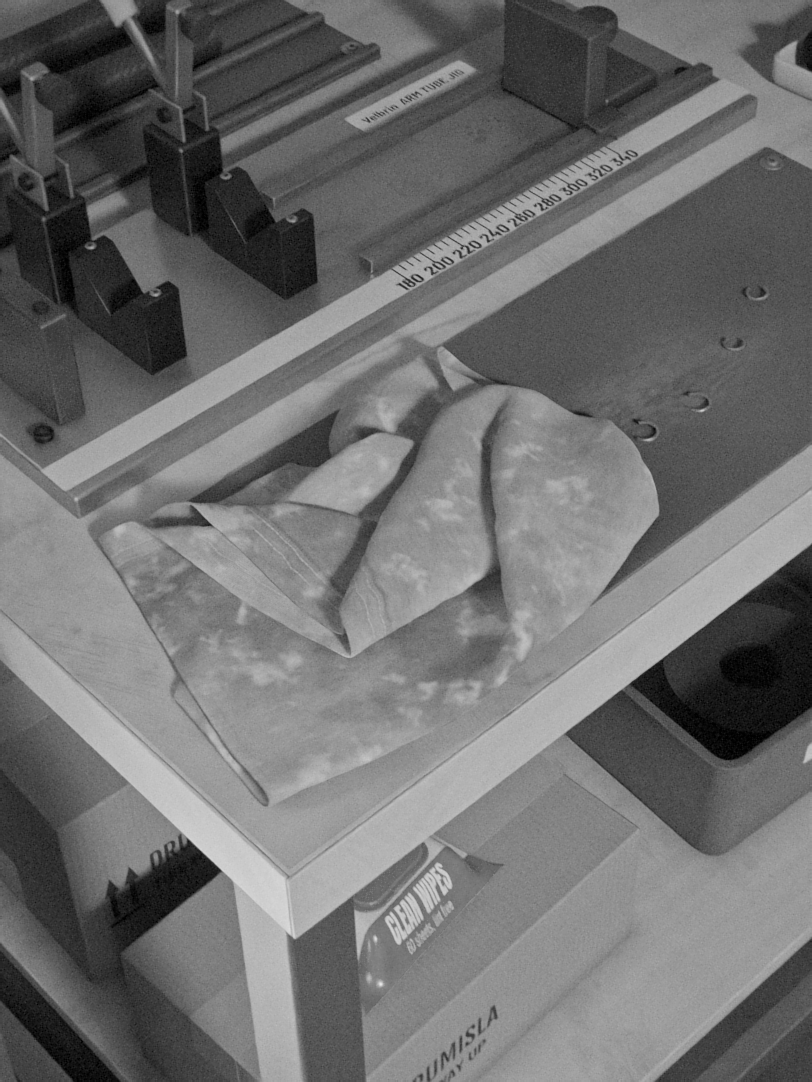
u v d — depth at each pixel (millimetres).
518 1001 1458
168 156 1008
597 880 1455
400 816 798
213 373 959
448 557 855
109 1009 1529
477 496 885
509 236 1033
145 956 1398
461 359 981
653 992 1530
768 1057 1523
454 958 1392
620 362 977
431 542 858
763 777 1564
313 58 1183
